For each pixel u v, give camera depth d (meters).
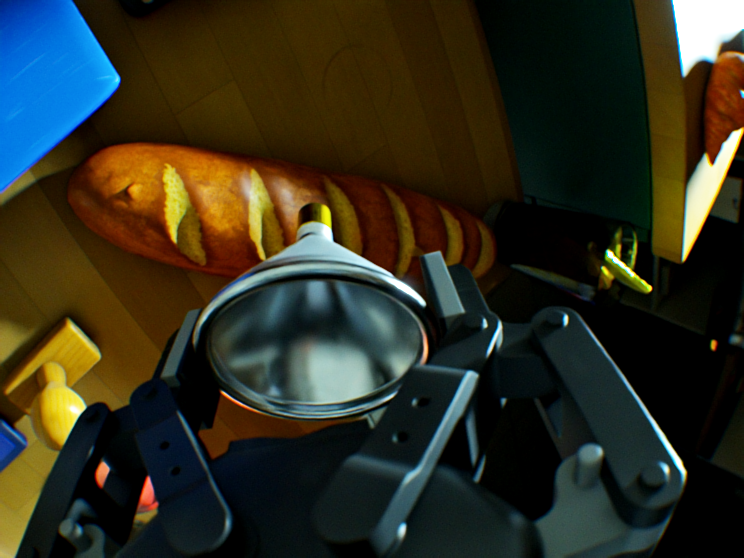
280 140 0.295
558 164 0.473
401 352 0.153
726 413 2.132
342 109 0.316
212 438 0.329
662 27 0.287
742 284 1.328
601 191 0.450
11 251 0.208
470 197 0.424
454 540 0.069
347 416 0.160
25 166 0.148
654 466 0.066
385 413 0.090
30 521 0.083
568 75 0.391
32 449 0.240
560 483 0.079
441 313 0.123
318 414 0.159
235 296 0.117
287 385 0.161
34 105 0.144
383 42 0.318
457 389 0.090
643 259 2.079
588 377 0.090
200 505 0.075
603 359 0.093
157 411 0.112
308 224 0.173
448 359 0.106
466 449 0.100
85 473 0.098
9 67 0.136
